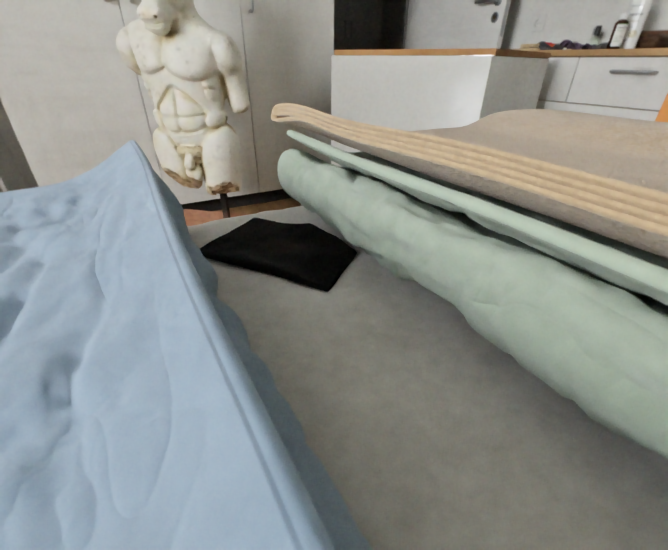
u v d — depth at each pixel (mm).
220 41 1209
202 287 176
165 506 106
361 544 118
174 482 110
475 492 236
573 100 1663
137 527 106
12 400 160
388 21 4149
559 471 247
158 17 1108
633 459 257
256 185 2033
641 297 311
